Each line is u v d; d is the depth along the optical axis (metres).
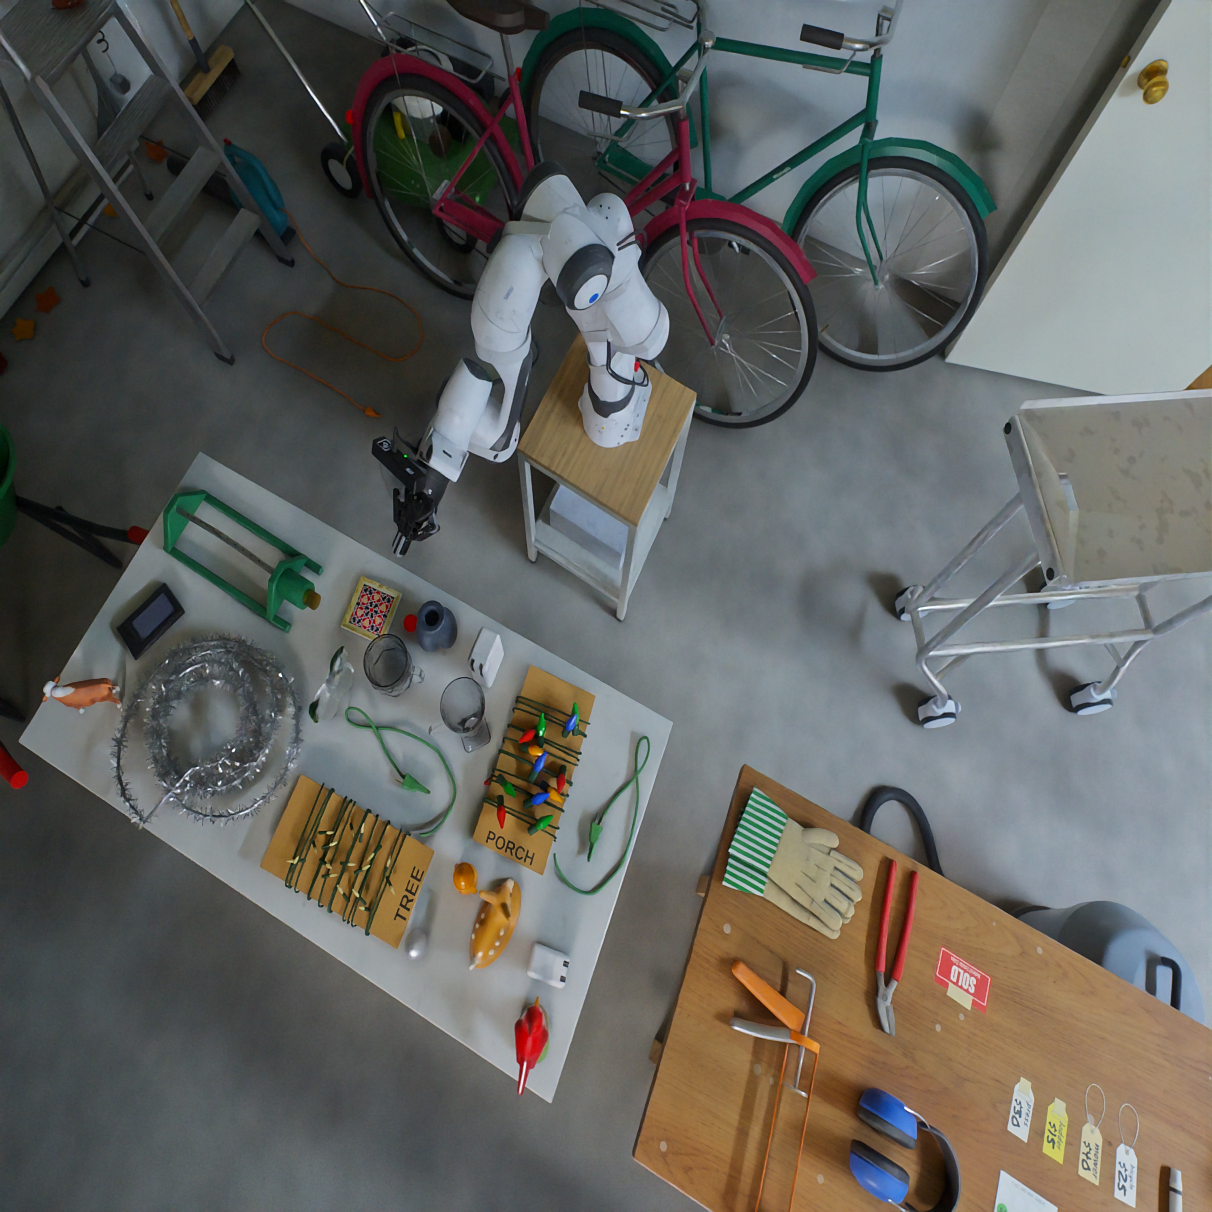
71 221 2.683
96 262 2.666
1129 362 2.442
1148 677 2.239
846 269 2.752
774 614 2.276
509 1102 1.818
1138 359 2.424
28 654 2.168
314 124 2.930
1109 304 2.278
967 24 2.065
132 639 1.405
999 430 2.528
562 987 1.154
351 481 2.393
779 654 2.232
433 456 1.307
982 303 2.374
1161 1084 1.211
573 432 1.811
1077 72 2.026
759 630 2.257
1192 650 2.273
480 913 1.260
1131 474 1.409
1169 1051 1.227
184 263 2.676
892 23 1.807
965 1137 1.178
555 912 1.275
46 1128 1.773
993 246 2.497
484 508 2.373
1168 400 1.469
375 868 1.266
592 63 2.700
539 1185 1.762
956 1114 1.188
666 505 2.245
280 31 3.107
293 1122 1.791
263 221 2.526
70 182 2.653
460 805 1.331
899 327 2.666
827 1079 1.200
